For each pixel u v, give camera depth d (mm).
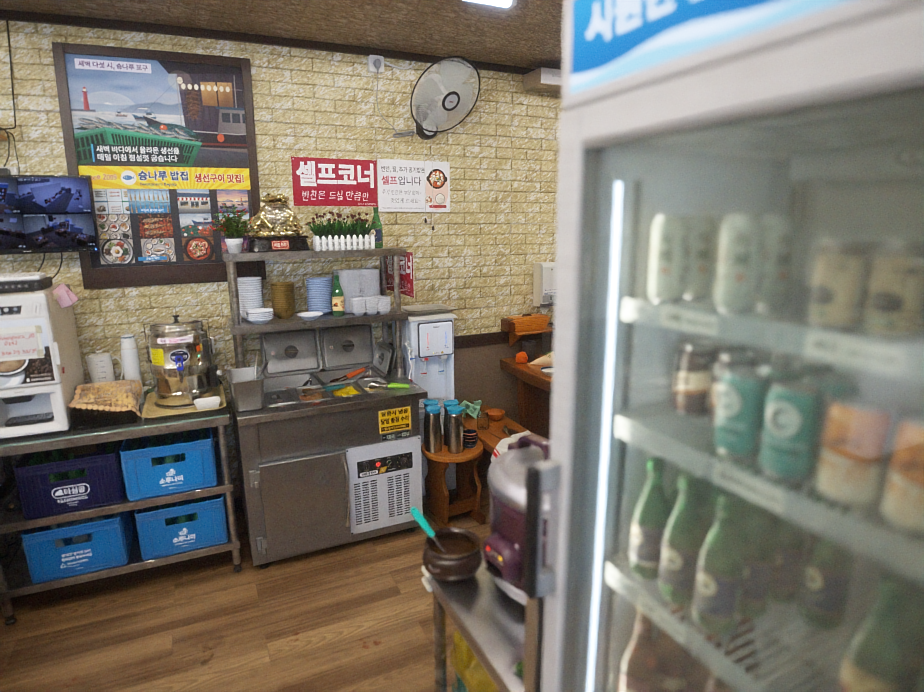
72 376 2359
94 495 2256
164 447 2339
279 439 2498
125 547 2360
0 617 2248
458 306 3514
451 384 3183
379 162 3116
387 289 3227
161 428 2300
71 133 2464
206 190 2763
